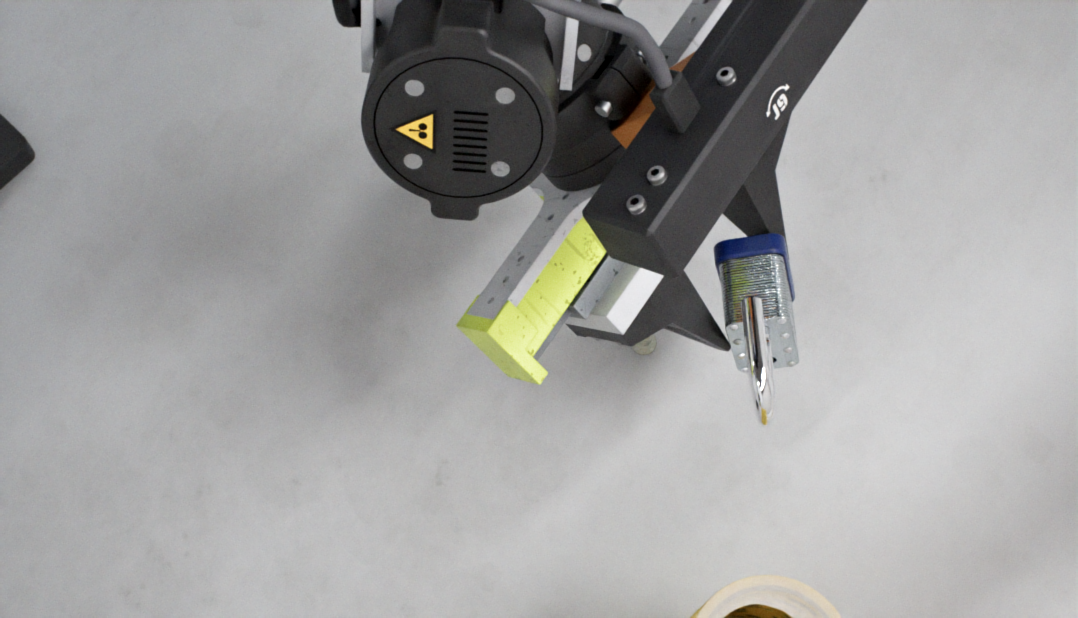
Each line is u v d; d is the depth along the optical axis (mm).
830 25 534
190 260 762
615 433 740
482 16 486
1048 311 759
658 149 515
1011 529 730
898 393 747
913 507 732
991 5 804
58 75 788
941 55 796
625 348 752
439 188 522
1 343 749
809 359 751
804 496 733
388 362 749
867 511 731
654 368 749
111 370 746
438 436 739
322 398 743
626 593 720
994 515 731
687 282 619
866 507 732
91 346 749
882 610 719
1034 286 763
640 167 514
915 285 762
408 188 523
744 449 739
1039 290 762
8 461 733
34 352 748
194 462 734
